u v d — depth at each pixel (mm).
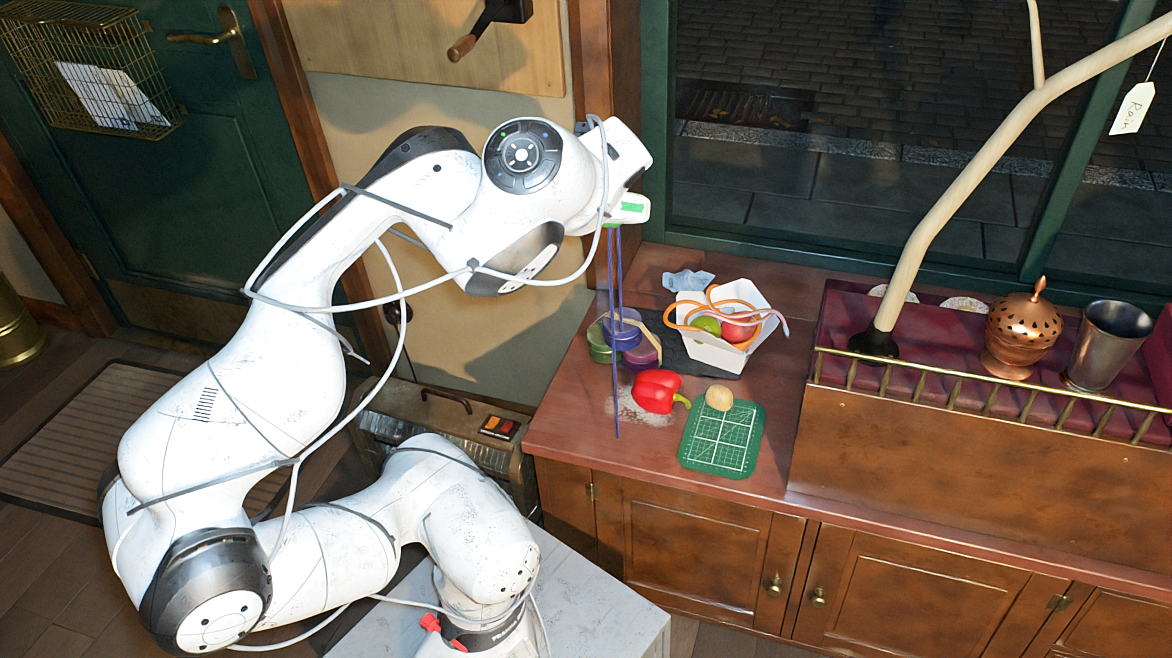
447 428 1718
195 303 2269
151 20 1637
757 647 1632
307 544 791
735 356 1413
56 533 1912
